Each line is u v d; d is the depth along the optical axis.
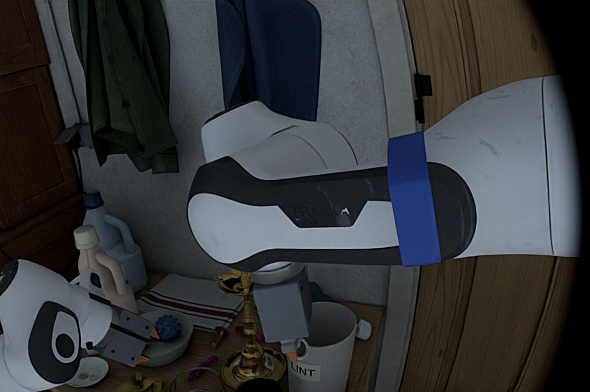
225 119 0.419
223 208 0.319
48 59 1.255
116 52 0.890
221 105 0.950
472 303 0.662
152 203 1.230
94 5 0.908
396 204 0.191
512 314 0.583
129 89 0.907
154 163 1.036
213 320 0.991
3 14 1.129
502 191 0.148
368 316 0.818
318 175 0.250
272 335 0.477
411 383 0.830
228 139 0.422
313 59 0.742
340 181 0.227
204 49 0.914
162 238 1.260
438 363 0.758
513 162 0.140
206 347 0.914
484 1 0.441
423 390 0.806
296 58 0.760
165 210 1.207
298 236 0.269
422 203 0.179
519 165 0.136
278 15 0.737
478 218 0.162
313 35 0.718
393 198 0.192
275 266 0.444
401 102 0.643
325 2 0.677
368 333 0.746
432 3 0.522
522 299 0.557
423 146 0.187
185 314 0.971
